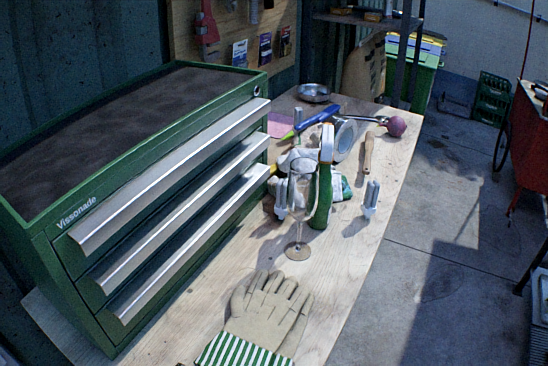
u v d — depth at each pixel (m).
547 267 1.715
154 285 0.506
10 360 0.515
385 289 1.710
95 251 0.418
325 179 0.724
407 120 1.282
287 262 0.705
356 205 0.856
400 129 1.120
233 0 0.901
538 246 1.883
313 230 0.783
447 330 1.464
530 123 1.885
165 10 0.793
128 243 0.463
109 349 0.480
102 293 0.446
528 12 2.664
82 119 0.552
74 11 0.540
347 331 1.512
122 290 0.486
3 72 0.445
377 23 1.393
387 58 2.202
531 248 1.875
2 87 0.454
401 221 2.146
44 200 0.362
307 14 1.446
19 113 0.510
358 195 0.889
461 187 2.458
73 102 0.628
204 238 0.608
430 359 1.343
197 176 0.597
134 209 0.425
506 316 1.473
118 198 0.421
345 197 0.866
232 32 1.019
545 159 1.768
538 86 2.049
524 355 1.246
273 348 0.522
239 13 1.014
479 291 1.642
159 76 0.725
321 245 0.744
